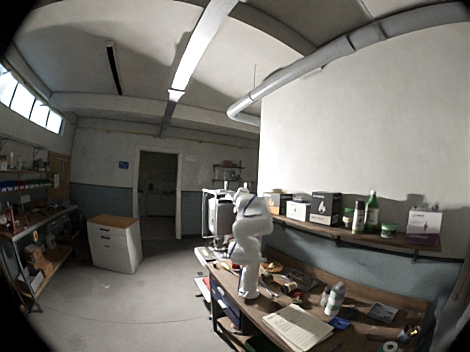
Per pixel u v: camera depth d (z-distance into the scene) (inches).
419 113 21.71
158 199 210.95
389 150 28.52
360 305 23.64
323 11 29.19
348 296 28.28
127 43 38.56
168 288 68.76
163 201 214.67
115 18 19.50
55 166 65.22
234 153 182.83
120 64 49.36
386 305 19.51
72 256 58.02
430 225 15.36
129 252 73.10
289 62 43.71
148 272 78.89
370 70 31.02
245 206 30.07
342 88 38.94
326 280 36.64
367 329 15.64
